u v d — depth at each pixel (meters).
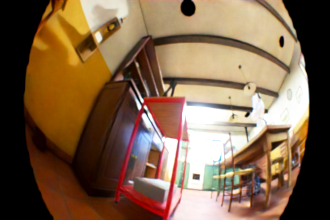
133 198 0.481
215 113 3.191
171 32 1.685
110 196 0.501
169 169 3.135
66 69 0.409
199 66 2.096
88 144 0.534
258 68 1.385
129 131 0.813
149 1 1.255
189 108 3.393
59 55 0.293
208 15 1.212
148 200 0.500
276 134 0.443
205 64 2.004
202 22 1.355
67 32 0.304
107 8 0.685
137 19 1.356
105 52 0.863
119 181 0.566
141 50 1.390
